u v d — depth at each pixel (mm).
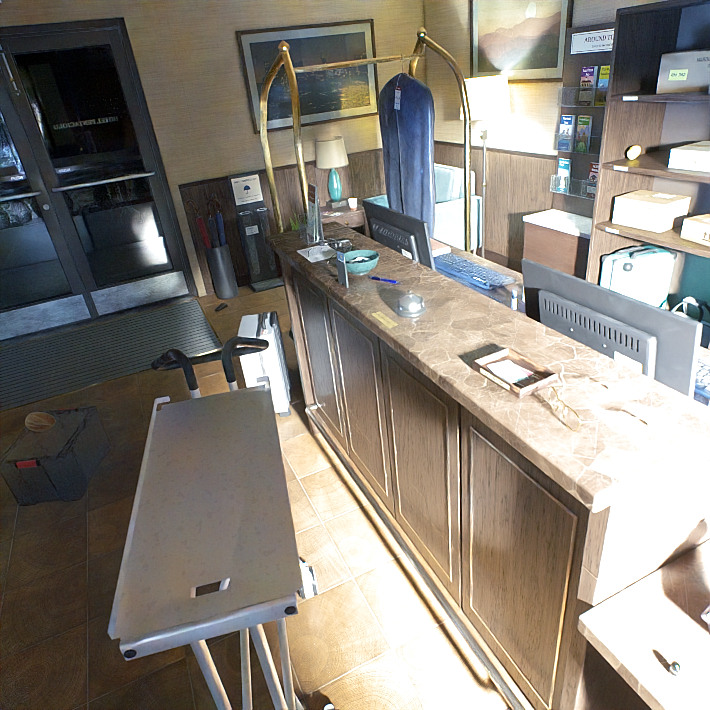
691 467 1113
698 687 834
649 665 870
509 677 1489
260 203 4649
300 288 2329
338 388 2238
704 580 992
